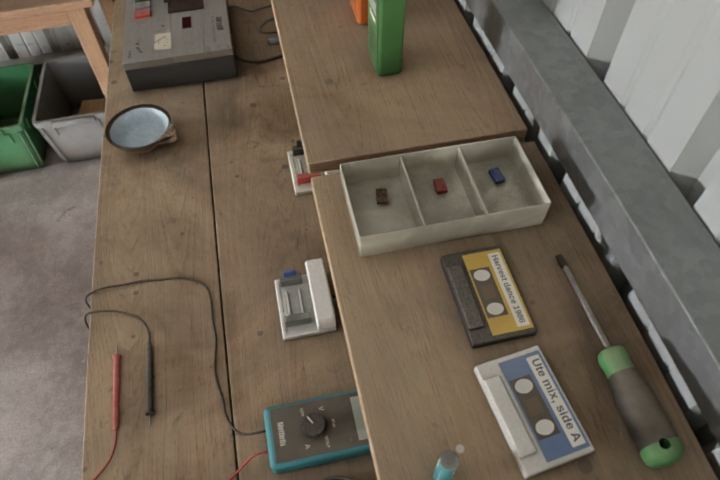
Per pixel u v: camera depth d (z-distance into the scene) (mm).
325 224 601
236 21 1403
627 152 580
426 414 482
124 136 1138
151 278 962
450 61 763
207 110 1210
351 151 664
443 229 595
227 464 783
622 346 494
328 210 612
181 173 1103
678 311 482
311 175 1058
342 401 799
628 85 606
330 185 633
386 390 494
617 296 549
